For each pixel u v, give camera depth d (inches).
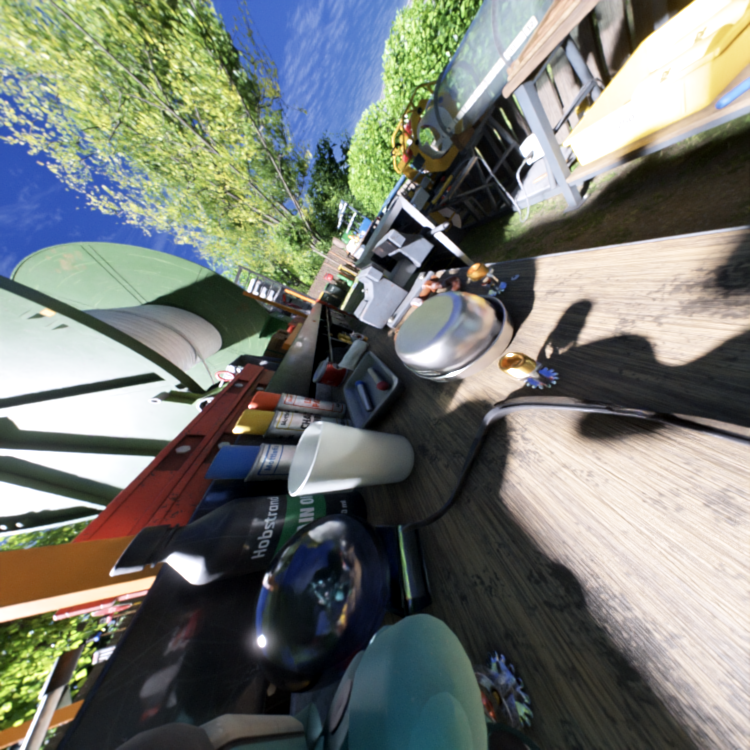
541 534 4.76
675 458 3.75
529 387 6.42
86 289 76.95
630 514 3.89
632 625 3.40
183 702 5.70
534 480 5.30
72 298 77.39
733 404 3.52
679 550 3.35
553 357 6.23
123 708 5.31
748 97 22.23
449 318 7.11
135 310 71.17
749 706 2.56
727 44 21.13
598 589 3.81
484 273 8.39
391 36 133.44
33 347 29.30
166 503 11.80
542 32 24.73
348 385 18.99
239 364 41.72
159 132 192.21
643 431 4.19
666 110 26.64
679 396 4.02
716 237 4.54
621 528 3.90
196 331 84.53
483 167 70.47
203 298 89.26
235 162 223.50
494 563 5.23
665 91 25.21
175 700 5.67
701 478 3.47
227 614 7.36
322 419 15.21
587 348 5.62
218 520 7.36
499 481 5.96
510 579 4.86
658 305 4.83
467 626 5.13
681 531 3.41
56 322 27.11
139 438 43.85
